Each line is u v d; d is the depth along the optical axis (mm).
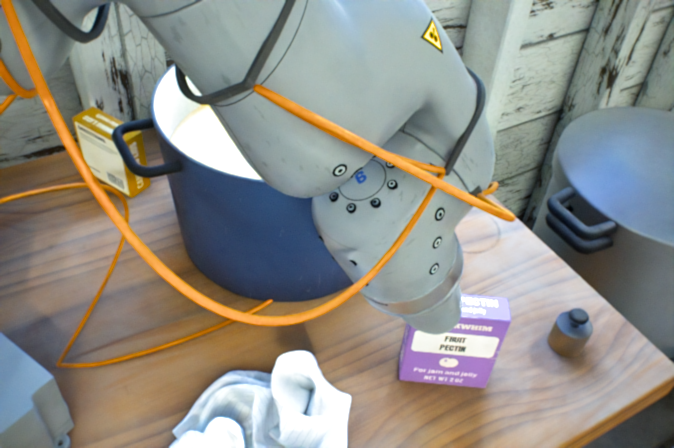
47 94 225
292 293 655
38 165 798
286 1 276
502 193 1643
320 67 299
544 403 604
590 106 1454
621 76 1397
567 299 695
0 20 254
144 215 747
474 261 727
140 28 787
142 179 766
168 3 263
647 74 1638
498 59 1156
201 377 602
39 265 685
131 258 700
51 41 270
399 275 398
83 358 609
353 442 565
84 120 738
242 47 279
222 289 677
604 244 930
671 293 954
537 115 1506
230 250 620
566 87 1495
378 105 326
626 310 998
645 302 976
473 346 569
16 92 278
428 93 349
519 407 599
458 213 402
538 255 739
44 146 926
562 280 714
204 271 679
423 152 390
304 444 530
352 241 379
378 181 379
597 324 674
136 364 608
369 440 568
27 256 693
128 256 702
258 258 616
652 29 1524
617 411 604
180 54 289
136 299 661
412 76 332
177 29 274
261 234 590
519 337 656
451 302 460
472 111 374
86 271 683
